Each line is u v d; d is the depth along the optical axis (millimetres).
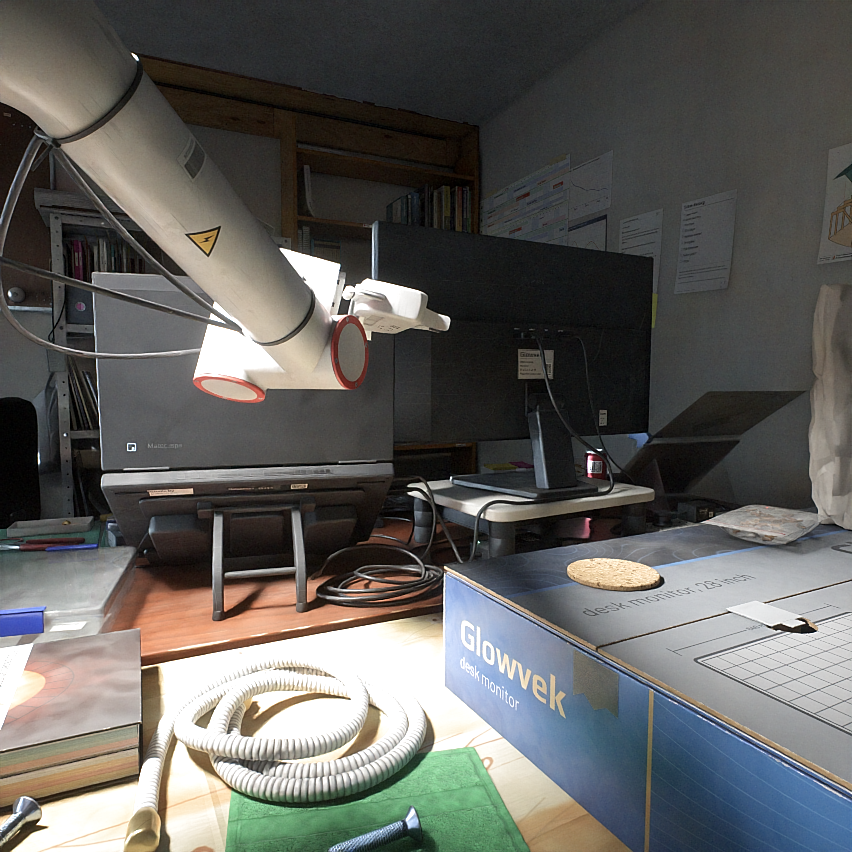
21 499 1978
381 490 1005
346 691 653
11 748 484
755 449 1858
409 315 689
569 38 2409
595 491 1162
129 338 848
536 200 2797
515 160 2941
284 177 2942
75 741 505
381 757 523
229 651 765
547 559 701
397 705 613
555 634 515
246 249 509
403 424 1084
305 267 725
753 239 1842
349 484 967
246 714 627
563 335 1205
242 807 486
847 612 544
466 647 640
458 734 593
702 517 1288
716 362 1971
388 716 606
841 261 1619
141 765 540
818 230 1670
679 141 2075
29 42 345
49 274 462
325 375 644
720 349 1956
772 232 1788
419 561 1024
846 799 315
